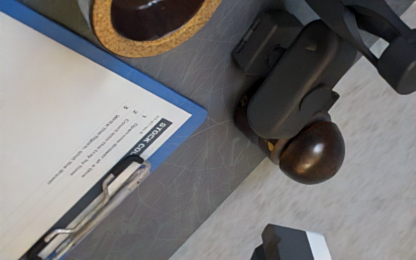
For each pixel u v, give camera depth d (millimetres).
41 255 592
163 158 596
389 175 682
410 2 655
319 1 461
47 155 508
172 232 702
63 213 568
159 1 363
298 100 518
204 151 631
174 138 584
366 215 686
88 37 457
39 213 550
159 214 663
